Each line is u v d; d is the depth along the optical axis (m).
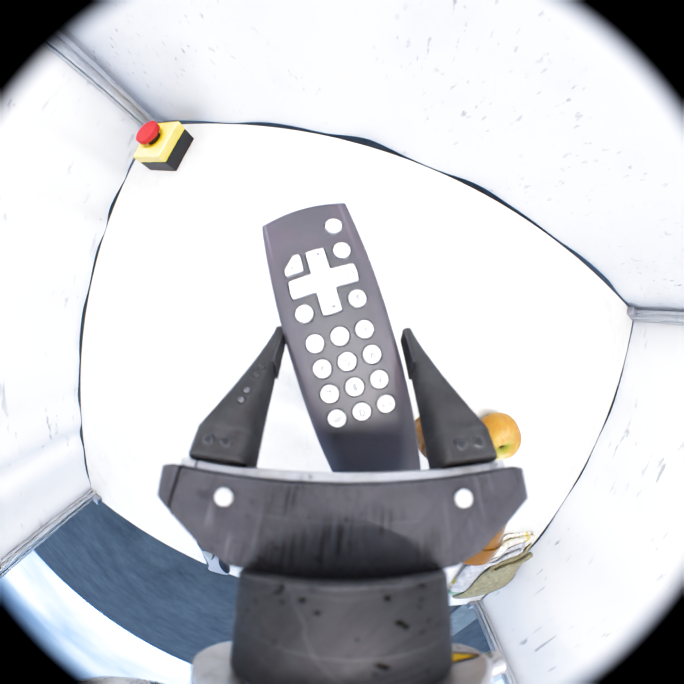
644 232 0.146
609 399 0.330
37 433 0.225
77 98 0.105
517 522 0.362
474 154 0.231
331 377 0.122
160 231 0.305
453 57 0.107
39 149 0.103
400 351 0.323
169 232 0.306
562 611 0.182
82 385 0.338
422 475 0.073
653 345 0.247
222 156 0.291
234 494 0.060
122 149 0.251
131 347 0.327
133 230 0.304
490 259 0.306
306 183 0.298
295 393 0.331
